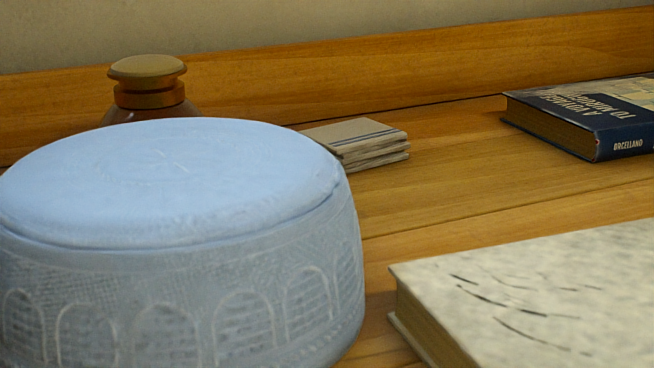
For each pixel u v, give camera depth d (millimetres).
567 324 341
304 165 377
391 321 401
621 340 328
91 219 325
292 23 725
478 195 556
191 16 686
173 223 322
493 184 574
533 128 677
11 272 334
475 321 344
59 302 323
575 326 339
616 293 364
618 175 586
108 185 358
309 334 351
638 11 838
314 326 352
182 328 321
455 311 352
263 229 332
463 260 398
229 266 323
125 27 666
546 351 322
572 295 363
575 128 625
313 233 348
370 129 630
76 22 649
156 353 322
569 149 635
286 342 342
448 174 595
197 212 328
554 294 365
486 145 655
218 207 333
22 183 363
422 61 750
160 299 317
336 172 388
